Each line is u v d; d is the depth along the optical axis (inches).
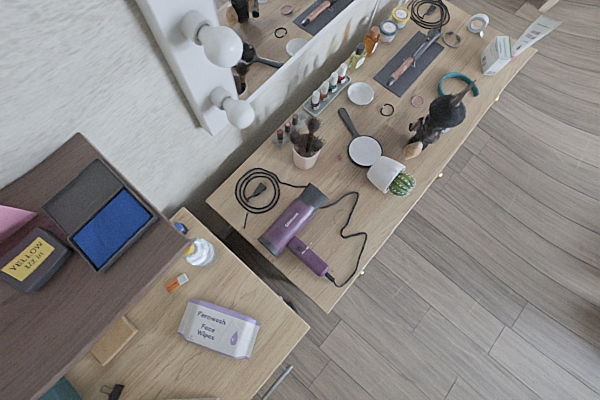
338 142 40.12
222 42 16.96
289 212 34.43
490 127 74.59
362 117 41.22
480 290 63.34
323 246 36.14
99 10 15.69
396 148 39.93
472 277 64.11
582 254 65.85
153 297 32.83
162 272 17.40
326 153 39.65
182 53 19.72
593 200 69.32
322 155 39.56
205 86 23.90
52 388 29.14
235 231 66.55
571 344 61.01
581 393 59.10
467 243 66.22
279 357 31.25
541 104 76.57
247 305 32.70
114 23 16.66
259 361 31.12
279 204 37.59
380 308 62.23
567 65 79.62
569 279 64.31
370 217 37.22
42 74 15.69
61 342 15.86
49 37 14.94
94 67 17.45
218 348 29.72
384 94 42.29
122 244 16.85
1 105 15.50
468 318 61.71
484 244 66.17
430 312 62.04
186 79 21.70
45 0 14.17
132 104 21.66
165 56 20.56
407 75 43.11
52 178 18.48
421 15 46.56
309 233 36.58
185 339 30.13
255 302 32.79
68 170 18.64
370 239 36.44
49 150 18.75
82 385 30.41
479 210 68.40
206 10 18.82
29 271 16.20
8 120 16.09
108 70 18.29
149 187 30.59
